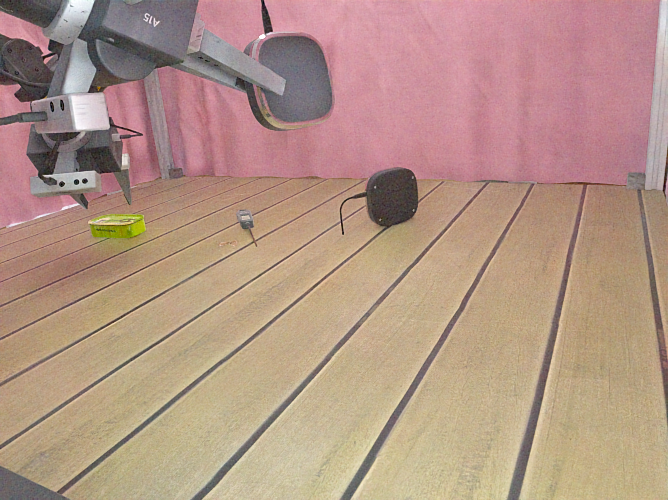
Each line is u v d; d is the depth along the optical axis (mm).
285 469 369
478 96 1081
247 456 384
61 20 354
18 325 636
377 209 865
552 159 1049
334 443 390
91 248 916
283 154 1340
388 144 1208
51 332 610
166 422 431
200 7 1312
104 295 705
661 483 324
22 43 650
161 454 394
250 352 528
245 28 1276
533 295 593
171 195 1275
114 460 391
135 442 409
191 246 876
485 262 698
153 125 1453
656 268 631
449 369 469
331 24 1180
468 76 1069
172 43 373
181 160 1517
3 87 1095
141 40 357
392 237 829
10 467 391
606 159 1015
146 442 408
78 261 853
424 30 1089
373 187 850
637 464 341
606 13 941
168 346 555
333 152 1276
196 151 1476
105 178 1365
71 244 951
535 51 1012
